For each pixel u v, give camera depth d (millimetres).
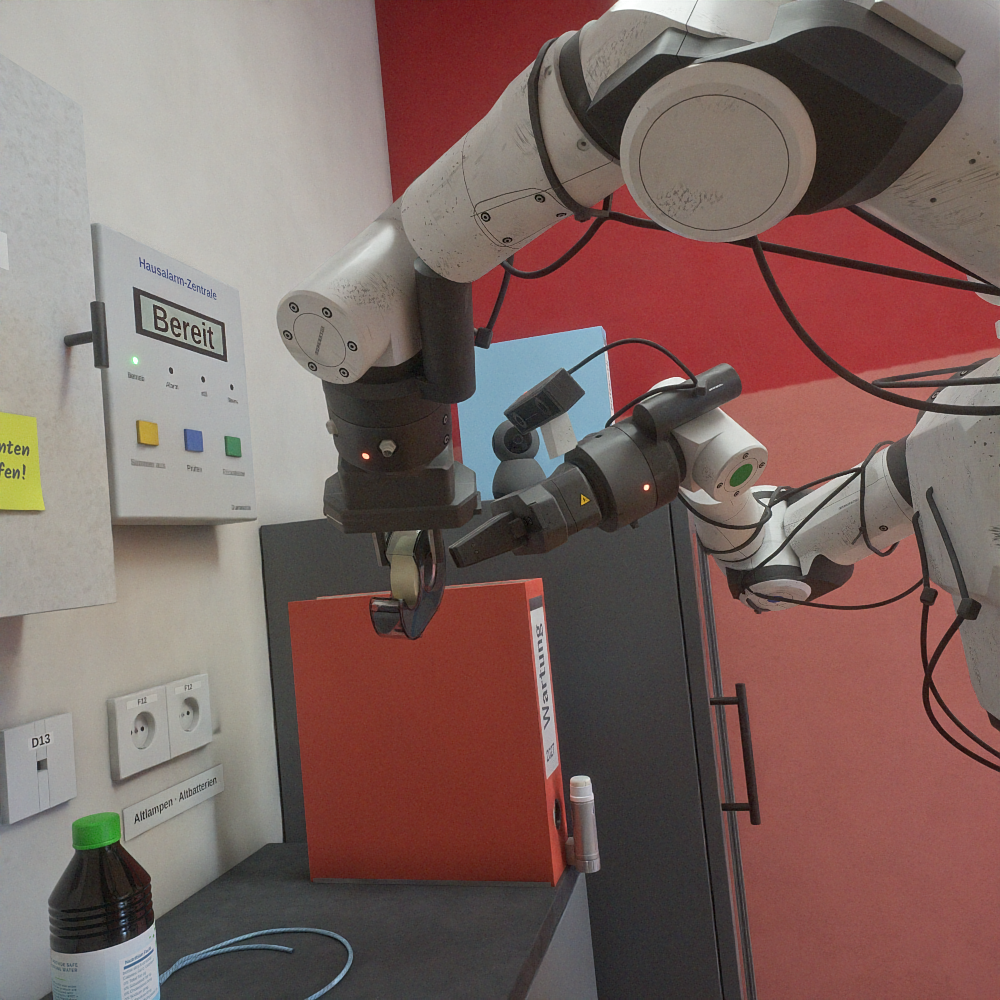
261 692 1172
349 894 938
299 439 1357
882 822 1590
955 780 1560
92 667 875
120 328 879
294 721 1184
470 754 935
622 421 791
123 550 939
